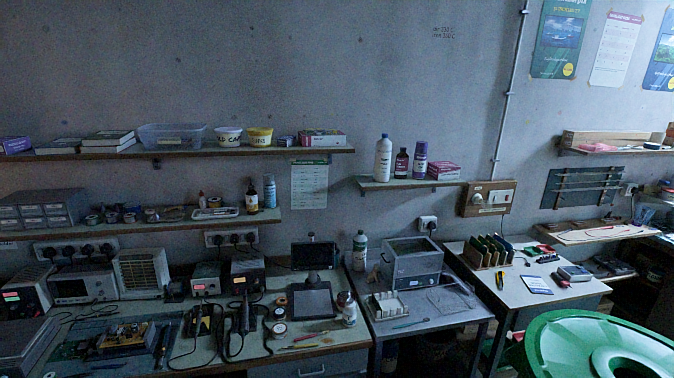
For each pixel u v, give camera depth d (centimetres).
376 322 138.9
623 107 195.1
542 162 194.3
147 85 129.9
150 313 135.2
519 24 159.5
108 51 122.5
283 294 151.0
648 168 220.2
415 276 158.0
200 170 147.0
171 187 146.5
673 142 203.2
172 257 158.4
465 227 197.3
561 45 169.2
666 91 199.2
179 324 130.0
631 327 123.0
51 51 117.9
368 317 141.7
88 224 127.1
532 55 167.3
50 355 112.4
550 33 165.2
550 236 197.7
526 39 163.3
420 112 163.3
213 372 113.1
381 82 153.0
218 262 156.8
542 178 198.8
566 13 163.4
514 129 180.9
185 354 114.8
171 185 146.2
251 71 137.6
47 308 131.5
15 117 122.2
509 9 155.5
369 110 156.5
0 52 114.0
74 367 108.3
